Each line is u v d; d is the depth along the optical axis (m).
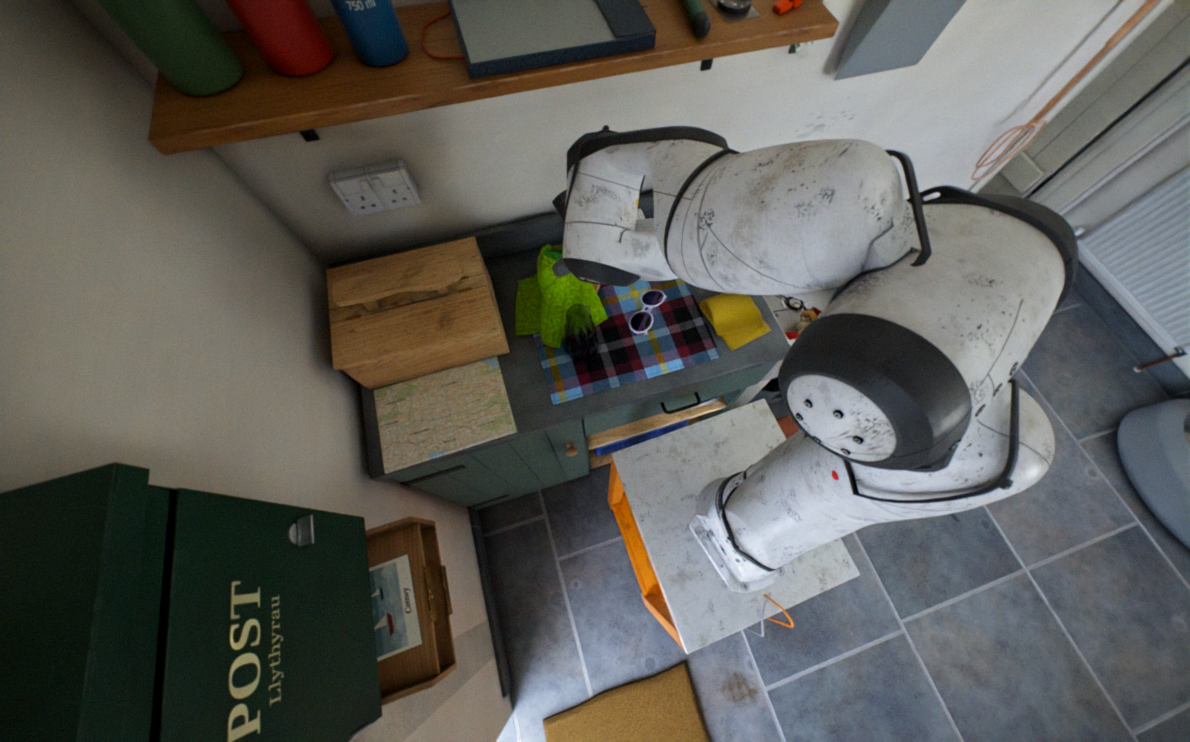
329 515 0.551
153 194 0.568
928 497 0.305
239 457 0.584
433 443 0.917
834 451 0.271
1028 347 0.232
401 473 0.914
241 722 0.352
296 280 0.865
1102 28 1.118
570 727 1.421
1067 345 2.095
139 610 0.305
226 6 0.576
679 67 0.851
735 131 1.040
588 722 1.427
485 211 1.018
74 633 0.263
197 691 0.324
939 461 0.246
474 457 1.016
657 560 0.817
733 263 0.301
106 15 0.549
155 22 0.467
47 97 0.463
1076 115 1.936
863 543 1.697
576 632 1.547
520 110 0.828
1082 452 1.875
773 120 1.046
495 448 0.998
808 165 0.248
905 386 0.206
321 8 0.607
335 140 0.771
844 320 0.235
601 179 0.490
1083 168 1.985
